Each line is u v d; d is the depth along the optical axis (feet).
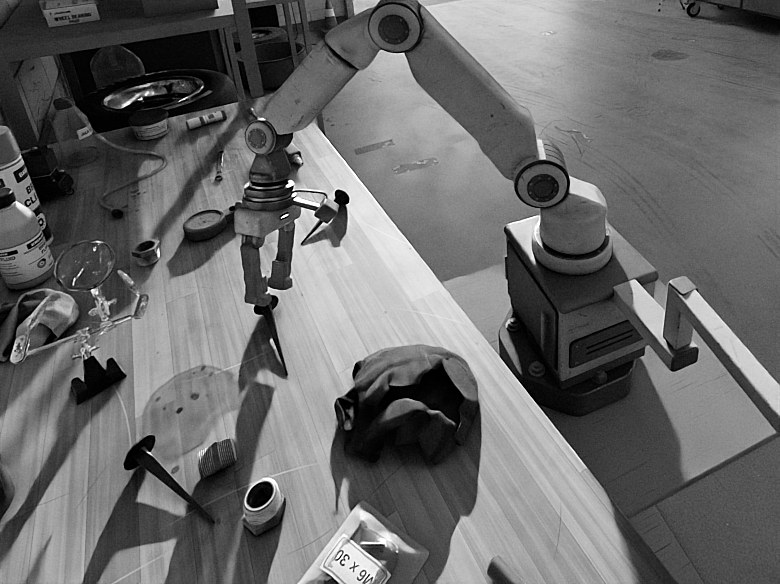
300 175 3.797
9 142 2.917
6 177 2.910
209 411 2.155
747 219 8.006
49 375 2.327
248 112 4.687
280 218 2.454
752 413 2.669
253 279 2.390
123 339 2.498
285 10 10.224
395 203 8.574
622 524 1.758
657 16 18.529
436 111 11.743
